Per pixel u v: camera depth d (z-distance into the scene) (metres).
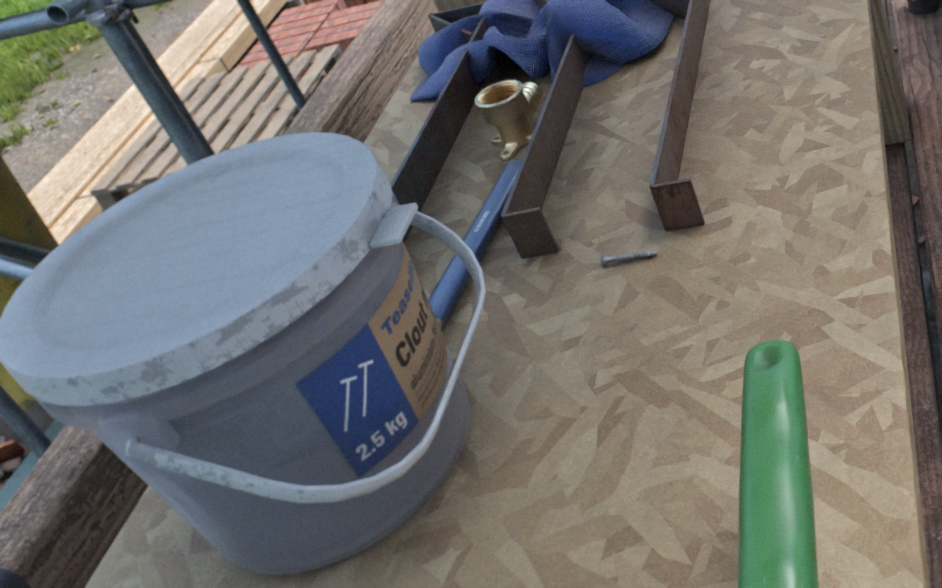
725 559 0.411
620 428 0.481
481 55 0.784
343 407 0.422
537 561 0.432
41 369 0.380
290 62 6.592
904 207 0.930
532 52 0.775
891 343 0.484
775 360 0.392
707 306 0.536
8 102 9.295
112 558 0.491
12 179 3.345
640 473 0.457
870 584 0.387
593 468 0.465
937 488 0.683
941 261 0.860
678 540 0.423
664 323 0.533
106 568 0.487
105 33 2.390
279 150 0.481
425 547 0.452
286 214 0.436
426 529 0.460
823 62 0.713
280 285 0.388
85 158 7.325
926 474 0.694
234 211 0.449
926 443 0.714
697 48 0.757
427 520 0.464
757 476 0.345
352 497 0.405
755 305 0.528
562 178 0.671
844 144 0.626
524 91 0.731
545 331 0.551
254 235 0.428
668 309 0.541
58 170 7.269
